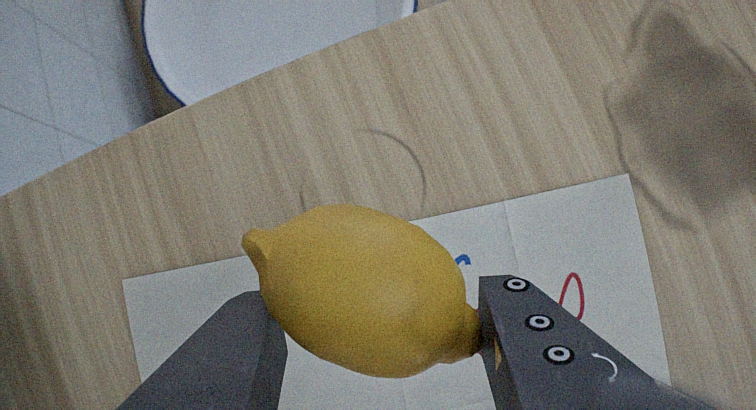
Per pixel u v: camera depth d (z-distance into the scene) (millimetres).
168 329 250
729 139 247
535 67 257
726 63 251
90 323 254
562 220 247
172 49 814
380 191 254
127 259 256
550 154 251
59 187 263
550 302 161
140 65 948
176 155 261
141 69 946
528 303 162
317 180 256
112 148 264
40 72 567
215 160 260
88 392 249
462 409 239
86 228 260
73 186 263
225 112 262
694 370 235
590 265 243
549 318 154
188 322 250
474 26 261
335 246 151
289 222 164
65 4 686
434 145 255
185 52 840
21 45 539
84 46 711
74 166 264
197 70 845
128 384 249
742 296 238
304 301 149
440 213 251
